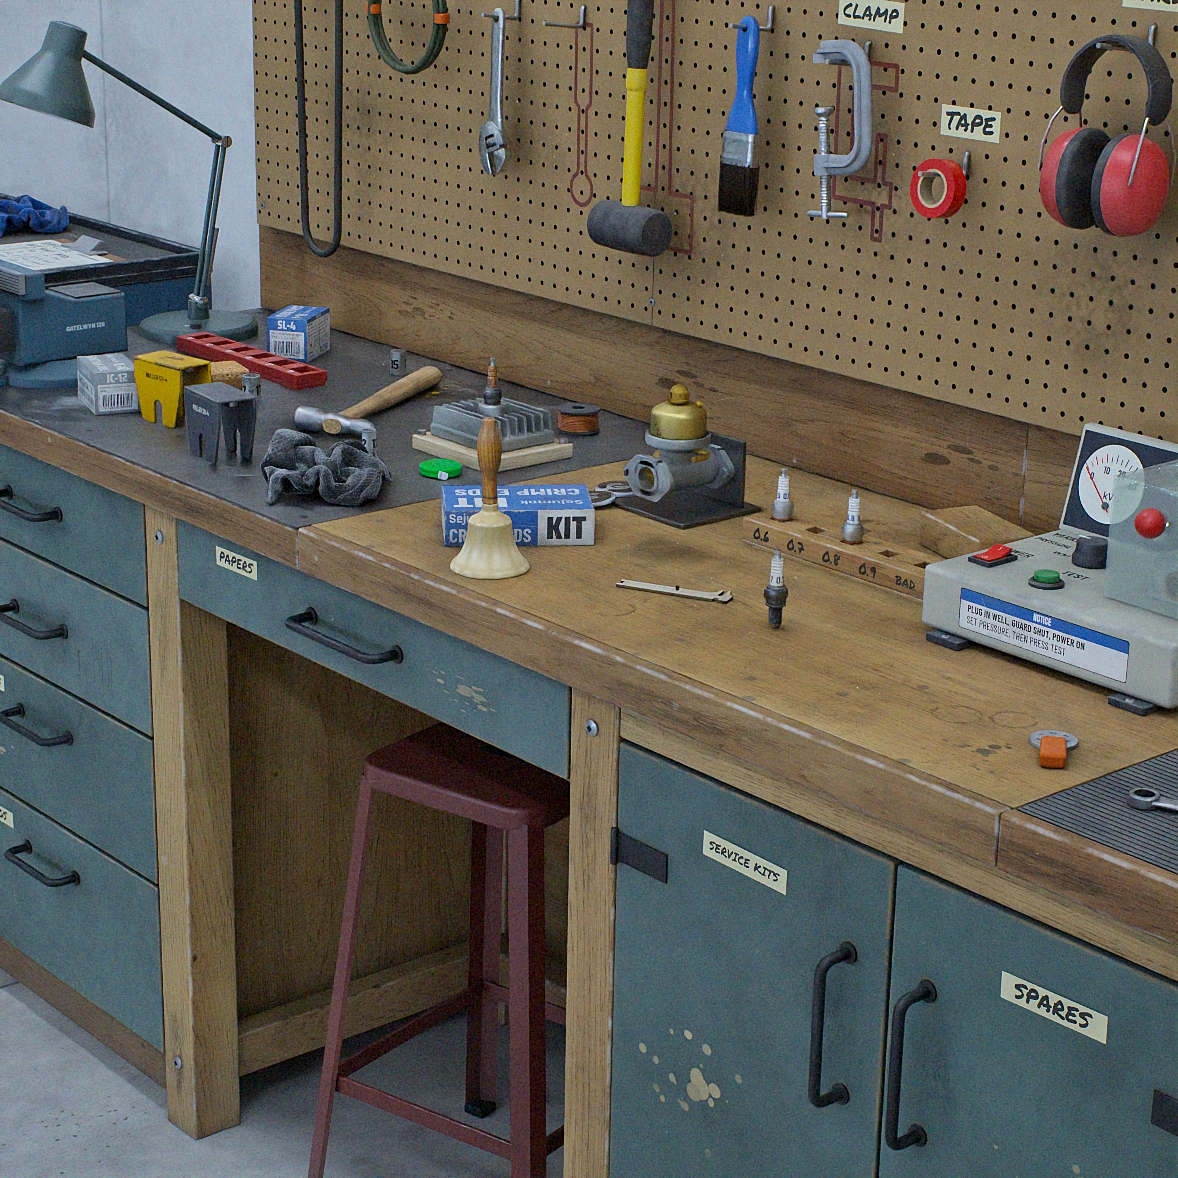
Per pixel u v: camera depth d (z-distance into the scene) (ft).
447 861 11.627
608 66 10.252
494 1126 10.924
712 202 9.936
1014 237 8.808
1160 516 7.451
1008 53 8.676
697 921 7.905
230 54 12.657
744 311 9.914
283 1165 10.591
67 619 10.753
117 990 11.049
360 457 9.585
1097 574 7.964
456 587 8.465
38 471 10.701
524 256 10.894
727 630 8.095
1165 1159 6.615
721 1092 7.974
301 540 9.083
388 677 8.969
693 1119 8.109
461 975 11.595
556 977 11.188
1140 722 7.378
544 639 8.097
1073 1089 6.818
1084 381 8.692
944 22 8.866
